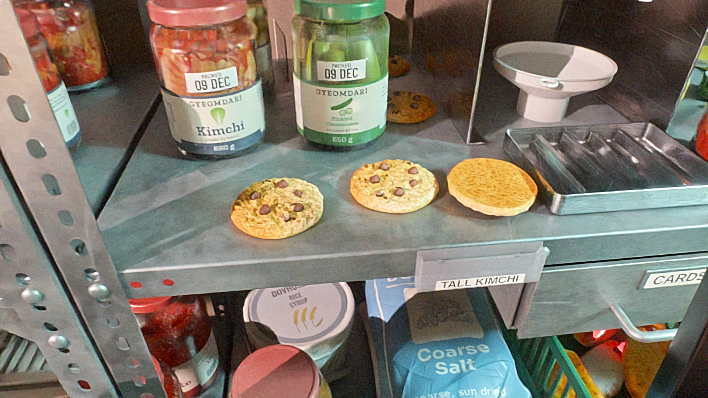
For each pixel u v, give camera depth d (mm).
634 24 530
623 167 423
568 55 553
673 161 447
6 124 253
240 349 918
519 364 866
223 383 858
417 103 531
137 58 686
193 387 809
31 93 245
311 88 426
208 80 396
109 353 367
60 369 371
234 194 401
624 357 814
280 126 507
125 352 369
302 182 401
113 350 366
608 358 833
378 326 788
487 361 689
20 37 228
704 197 386
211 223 369
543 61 558
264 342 754
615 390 808
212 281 340
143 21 637
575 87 460
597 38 599
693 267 393
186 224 367
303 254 340
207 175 426
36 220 290
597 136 459
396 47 724
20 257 304
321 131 447
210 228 363
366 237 356
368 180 406
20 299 325
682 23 462
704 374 274
